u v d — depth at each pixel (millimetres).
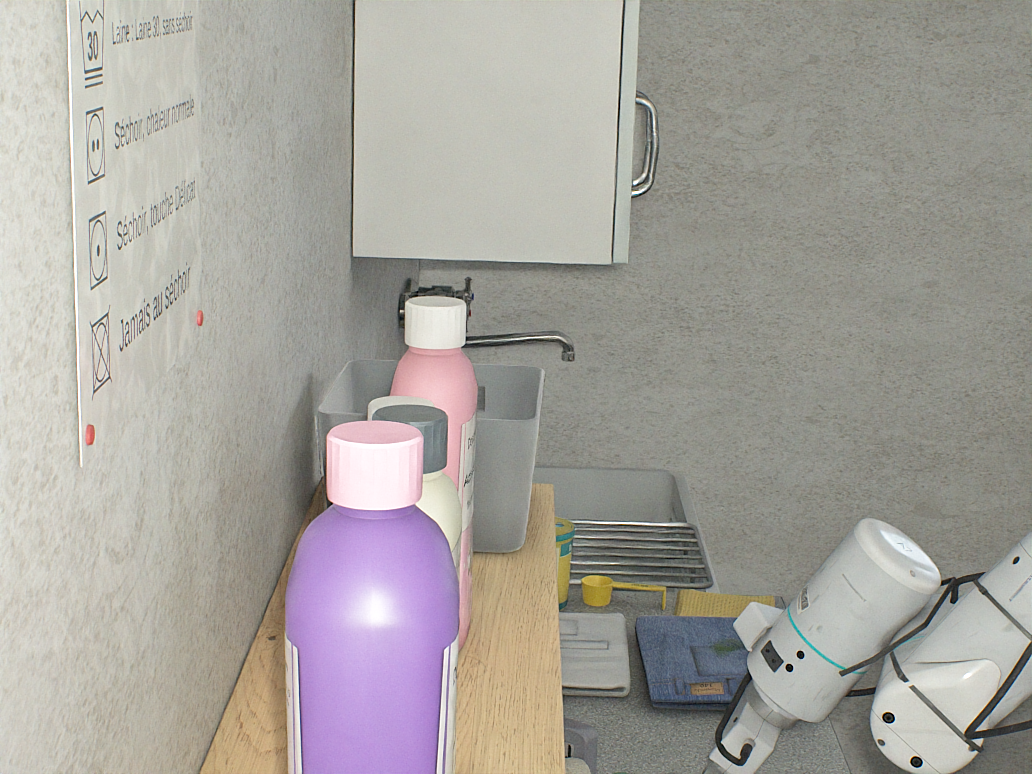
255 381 1345
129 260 883
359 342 2207
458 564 1074
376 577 800
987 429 3499
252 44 1277
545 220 2038
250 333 1313
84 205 789
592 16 1982
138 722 960
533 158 2021
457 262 3427
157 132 940
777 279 3430
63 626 792
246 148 1265
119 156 854
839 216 3399
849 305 3441
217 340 1170
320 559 810
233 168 1212
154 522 985
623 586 2623
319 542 820
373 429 837
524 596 1472
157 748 1015
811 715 1679
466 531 1325
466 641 1370
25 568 727
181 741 1089
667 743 2167
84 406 801
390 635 796
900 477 3525
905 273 3424
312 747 815
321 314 1776
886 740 1525
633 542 3439
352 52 2000
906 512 3542
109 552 878
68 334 784
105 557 869
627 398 3490
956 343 3457
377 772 814
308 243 1649
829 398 3486
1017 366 3467
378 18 1984
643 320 3452
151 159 927
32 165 718
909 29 3312
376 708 806
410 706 808
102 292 828
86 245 795
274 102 1397
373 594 798
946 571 3572
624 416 3499
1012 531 3550
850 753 3671
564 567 2580
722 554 3567
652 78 3338
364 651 798
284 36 1442
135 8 878
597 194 2030
